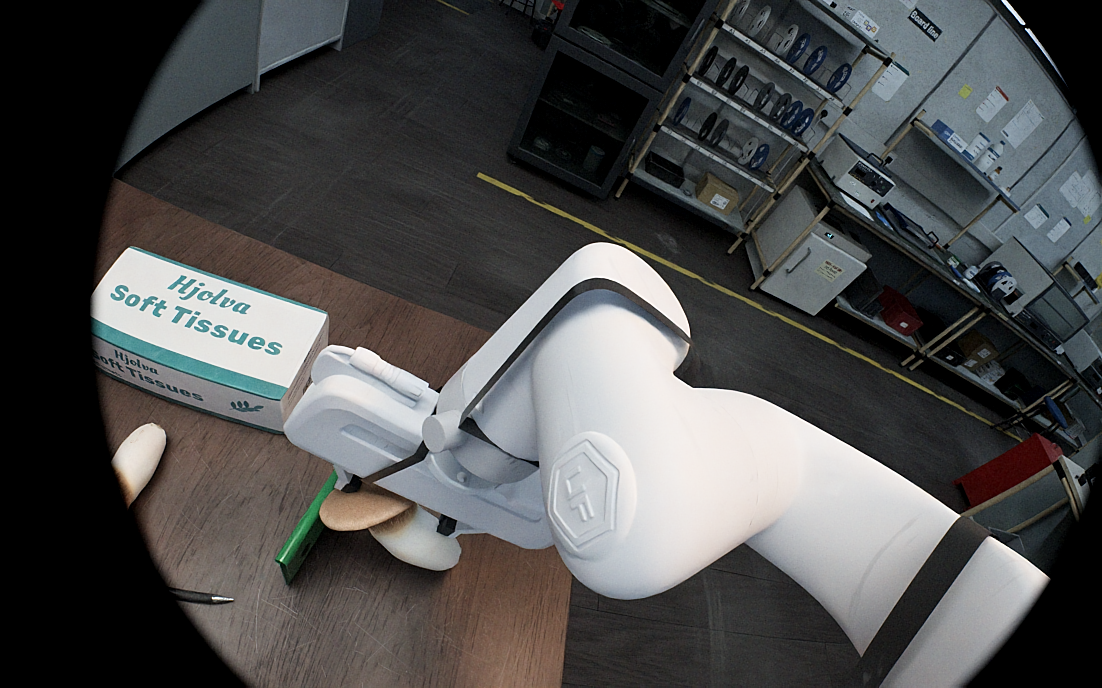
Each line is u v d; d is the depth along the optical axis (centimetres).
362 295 57.5
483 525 30.8
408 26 311.2
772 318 268.4
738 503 15.4
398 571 39.5
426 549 32.7
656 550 13.1
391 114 223.0
